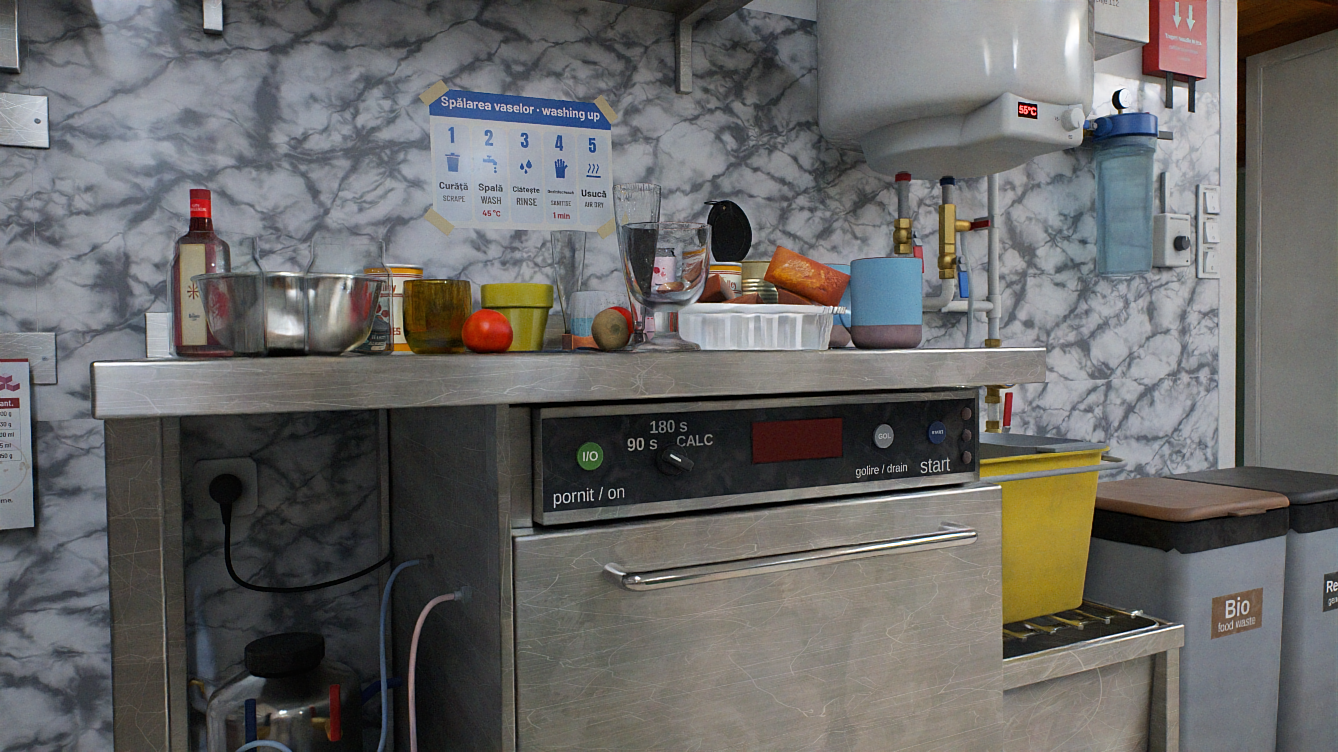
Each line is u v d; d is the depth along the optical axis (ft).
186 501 4.141
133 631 2.162
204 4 4.074
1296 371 11.535
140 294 4.043
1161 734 4.785
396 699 4.323
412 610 3.926
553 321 4.817
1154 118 6.341
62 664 3.941
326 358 2.247
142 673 2.172
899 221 5.166
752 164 5.446
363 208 4.458
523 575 2.650
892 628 3.270
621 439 2.829
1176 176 7.196
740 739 2.993
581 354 2.548
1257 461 12.006
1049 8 4.412
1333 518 5.894
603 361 2.571
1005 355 3.267
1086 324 6.769
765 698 3.034
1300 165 11.431
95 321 3.969
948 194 5.317
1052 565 4.766
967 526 3.256
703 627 2.922
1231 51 7.463
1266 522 5.569
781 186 5.541
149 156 4.048
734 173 5.392
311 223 4.353
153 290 4.065
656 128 5.158
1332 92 11.058
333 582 4.225
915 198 6.013
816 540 3.113
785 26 5.531
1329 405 11.173
